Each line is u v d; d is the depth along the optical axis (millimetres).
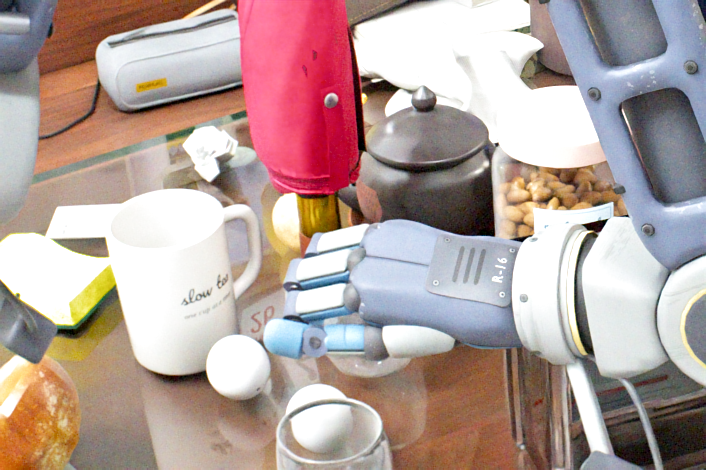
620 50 606
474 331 664
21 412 784
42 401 794
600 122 611
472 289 664
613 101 605
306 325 672
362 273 667
